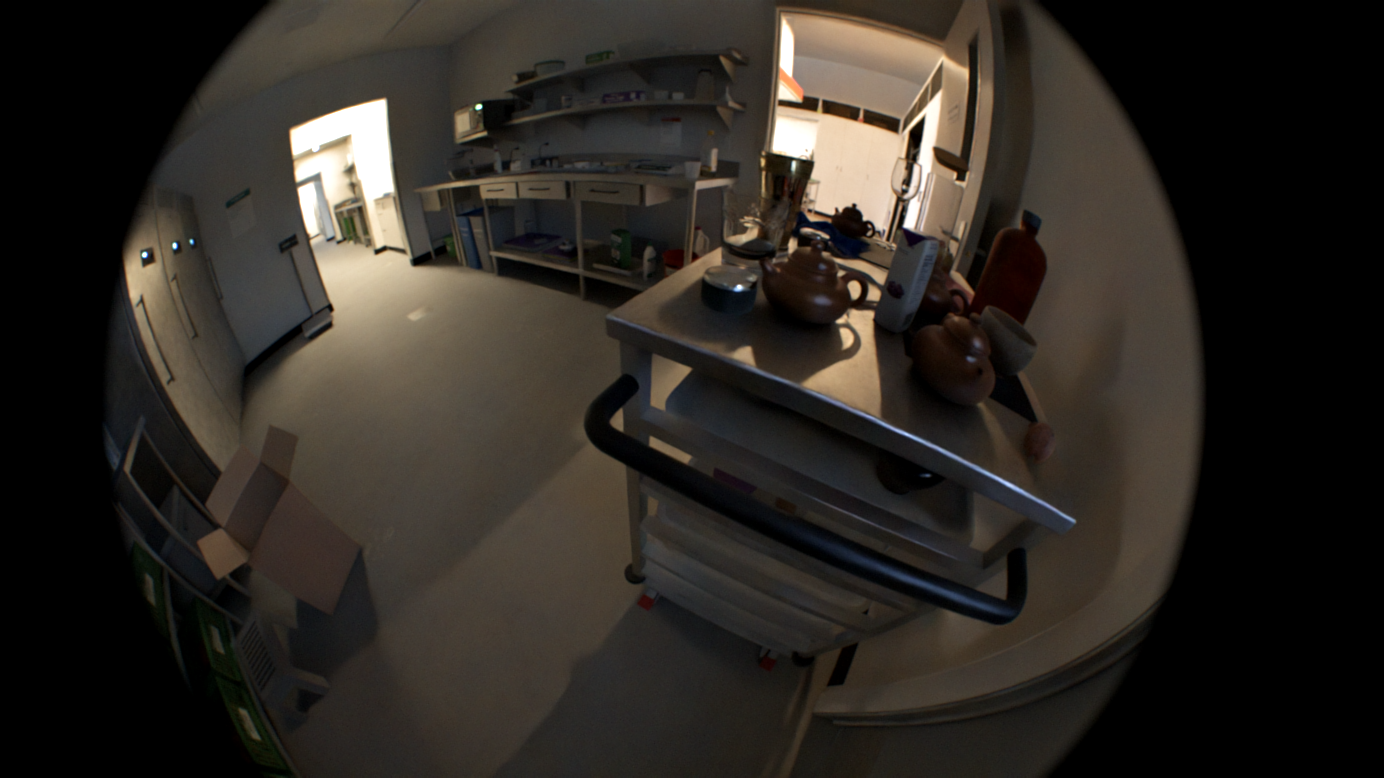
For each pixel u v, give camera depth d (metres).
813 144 5.342
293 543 0.583
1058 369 0.320
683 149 1.841
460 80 2.166
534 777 0.458
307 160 3.578
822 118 4.460
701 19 1.162
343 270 3.554
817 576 0.384
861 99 4.129
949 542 0.253
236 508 0.479
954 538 0.270
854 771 0.340
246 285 1.406
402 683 0.587
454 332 2.028
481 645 0.756
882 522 0.283
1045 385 0.359
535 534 1.069
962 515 0.298
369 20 0.672
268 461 0.625
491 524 1.079
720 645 0.811
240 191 0.915
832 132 4.542
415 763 0.379
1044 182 0.311
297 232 1.738
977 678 0.212
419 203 2.849
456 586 0.888
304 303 2.113
